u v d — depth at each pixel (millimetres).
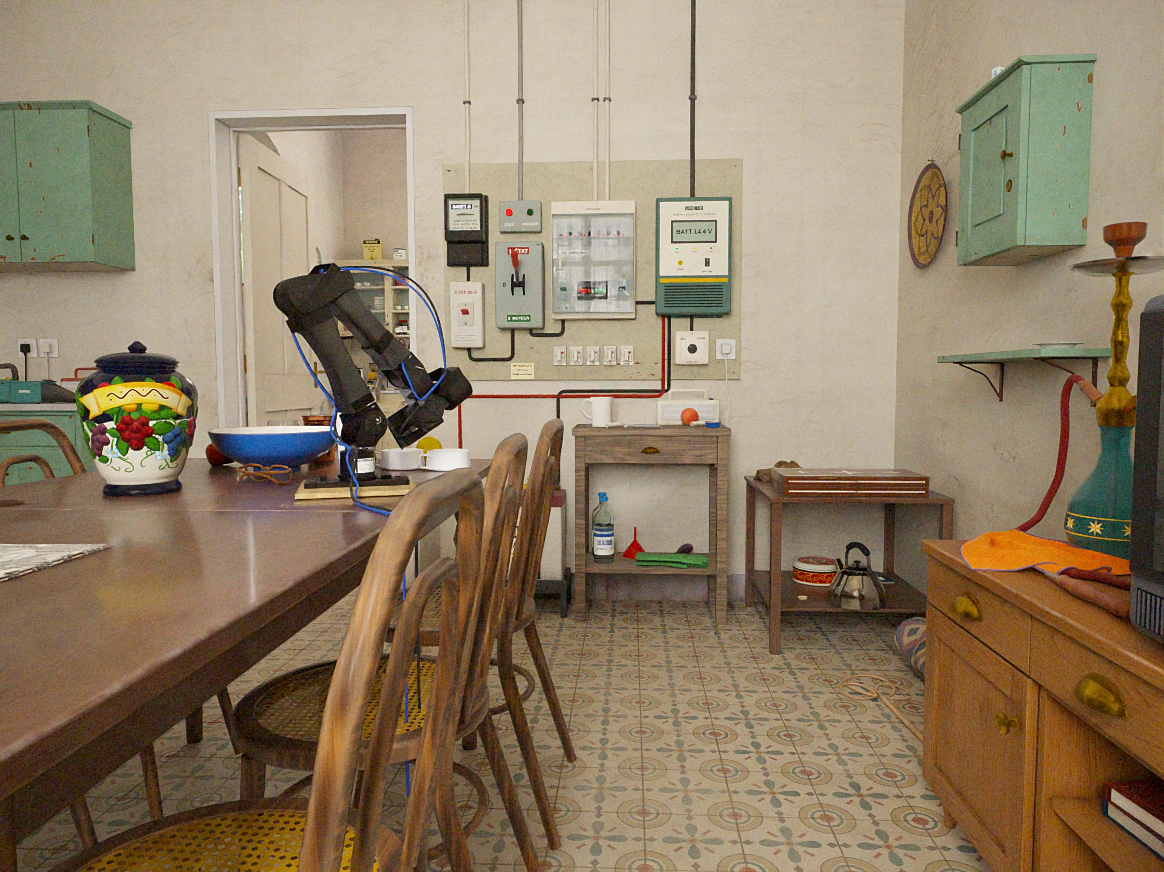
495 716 2263
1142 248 1734
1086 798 1254
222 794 1839
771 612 2754
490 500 1078
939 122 2873
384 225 7885
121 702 538
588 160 3353
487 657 1344
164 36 3421
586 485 3379
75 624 670
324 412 6966
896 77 3258
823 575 3069
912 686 2476
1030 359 2087
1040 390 2164
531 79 3344
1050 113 1928
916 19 3106
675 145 3328
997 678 1376
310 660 2721
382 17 3362
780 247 3331
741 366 3374
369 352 1503
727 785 1876
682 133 3323
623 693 2427
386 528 590
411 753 1108
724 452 3057
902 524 3259
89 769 599
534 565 1845
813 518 3400
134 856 844
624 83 3323
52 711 493
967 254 2238
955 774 1572
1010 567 1426
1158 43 1682
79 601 740
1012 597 1297
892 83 3261
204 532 1077
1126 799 1160
